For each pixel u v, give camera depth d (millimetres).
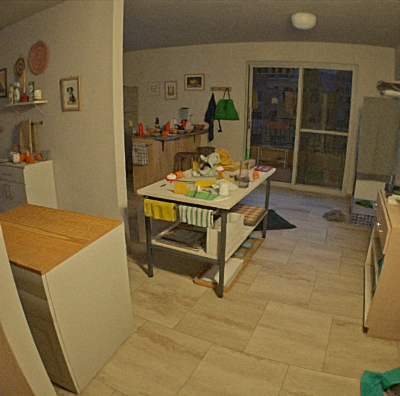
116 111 2513
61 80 2656
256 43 4755
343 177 4782
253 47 4795
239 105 5174
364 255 2920
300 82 4678
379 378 1386
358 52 4123
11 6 2216
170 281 2514
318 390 1429
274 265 2780
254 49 4798
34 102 2662
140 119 6101
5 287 712
